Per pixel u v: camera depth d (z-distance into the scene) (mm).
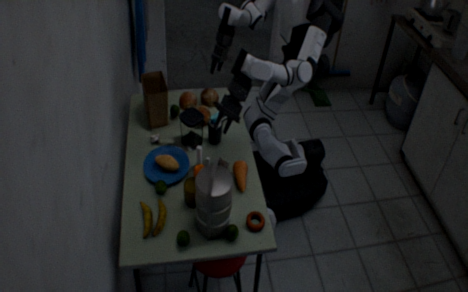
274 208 2268
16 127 533
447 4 2625
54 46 730
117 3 1630
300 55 1589
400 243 2339
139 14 2064
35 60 620
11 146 512
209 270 1585
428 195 2619
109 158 1338
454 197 2254
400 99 3022
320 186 2401
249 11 1894
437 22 2707
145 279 2031
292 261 2196
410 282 2137
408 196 2642
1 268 455
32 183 590
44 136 660
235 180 1546
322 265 2190
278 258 2204
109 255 1234
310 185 2400
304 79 1540
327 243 2305
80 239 878
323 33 1571
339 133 3090
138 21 2076
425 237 2385
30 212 574
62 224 743
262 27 4380
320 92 3498
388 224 2445
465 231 2154
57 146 736
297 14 1695
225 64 3707
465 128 2133
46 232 644
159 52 3033
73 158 855
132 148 1626
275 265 2169
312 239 2319
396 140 3095
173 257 1267
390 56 3471
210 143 1692
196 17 4433
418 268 2209
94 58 1127
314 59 1572
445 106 2311
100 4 1224
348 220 2447
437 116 2398
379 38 3334
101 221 1140
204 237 1337
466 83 2063
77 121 905
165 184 1435
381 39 3344
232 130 1769
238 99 1456
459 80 2122
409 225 2450
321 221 2425
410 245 2332
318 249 2269
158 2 2793
